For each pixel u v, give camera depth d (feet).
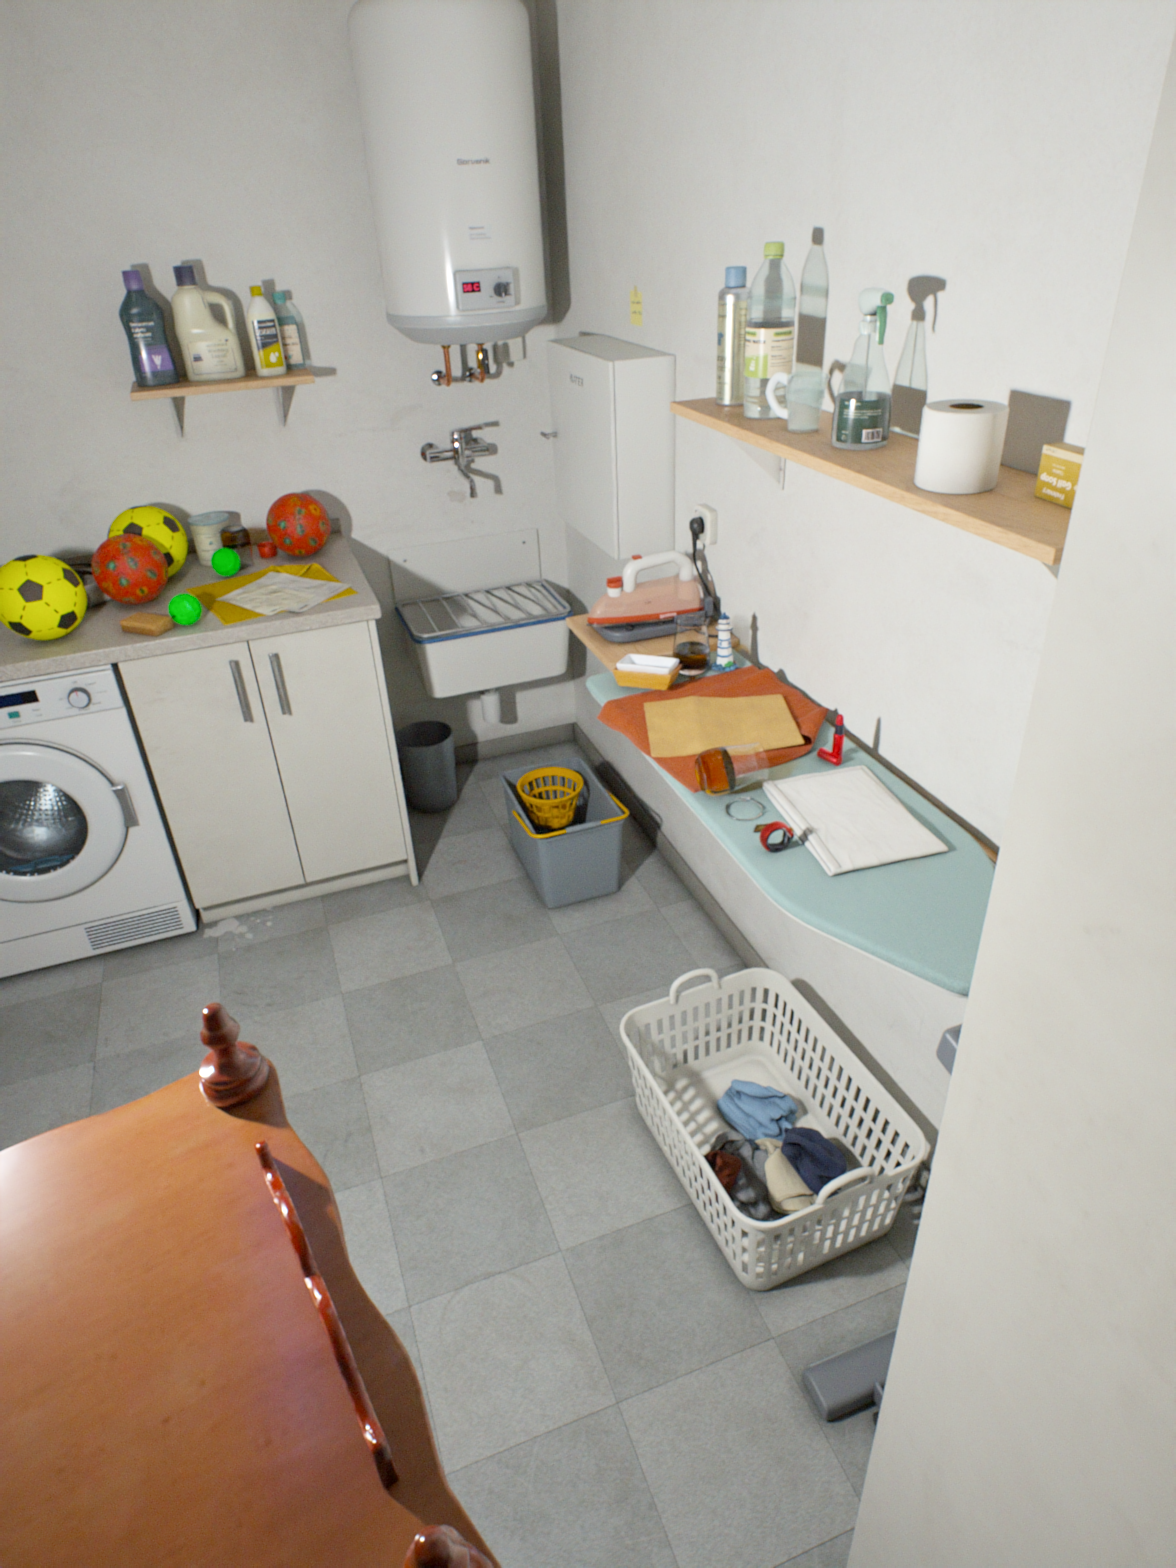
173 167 8.075
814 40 5.055
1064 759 2.157
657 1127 6.746
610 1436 5.310
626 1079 7.435
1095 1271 2.427
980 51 4.074
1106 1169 2.311
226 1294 1.877
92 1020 8.224
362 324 9.114
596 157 7.898
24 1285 1.921
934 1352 3.296
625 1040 6.678
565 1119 7.138
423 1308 5.967
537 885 9.383
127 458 8.966
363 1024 8.051
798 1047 7.066
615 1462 5.200
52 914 8.532
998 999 2.559
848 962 6.815
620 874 9.665
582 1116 7.155
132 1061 7.807
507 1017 8.049
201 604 8.246
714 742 5.915
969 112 4.198
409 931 9.049
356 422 9.501
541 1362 5.661
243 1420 1.682
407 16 7.037
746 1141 6.620
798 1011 6.992
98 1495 1.598
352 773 8.820
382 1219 6.500
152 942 9.070
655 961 8.556
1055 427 4.125
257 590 8.469
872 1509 4.093
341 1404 1.693
